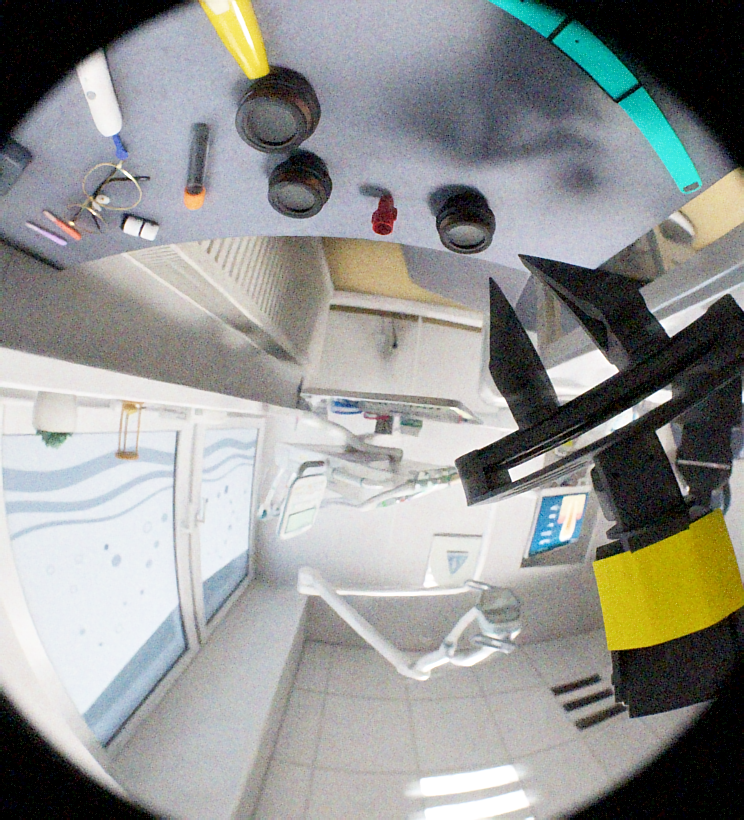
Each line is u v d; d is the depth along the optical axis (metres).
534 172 0.109
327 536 1.913
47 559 0.354
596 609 1.826
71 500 0.461
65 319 0.277
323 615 1.895
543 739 0.775
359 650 1.832
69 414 0.287
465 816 0.394
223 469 1.383
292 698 1.228
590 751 0.539
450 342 1.932
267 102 0.070
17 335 0.194
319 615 1.896
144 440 0.765
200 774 0.356
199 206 0.161
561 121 0.068
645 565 0.057
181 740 0.474
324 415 0.657
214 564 1.297
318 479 0.709
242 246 0.533
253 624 1.386
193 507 1.063
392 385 1.933
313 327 1.367
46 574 0.340
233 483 1.521
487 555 1.882
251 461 1.775
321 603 1.899
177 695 0.693
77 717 0.222
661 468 0.062
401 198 0.165
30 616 0.244
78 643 0.368
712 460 0.203
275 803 0.450
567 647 1.655
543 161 0.099
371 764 0.775
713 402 0.192
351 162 0.134
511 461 0.129
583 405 0.086
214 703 0.729
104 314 0.361
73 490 0.471
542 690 1.222
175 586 0.922
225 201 0.172
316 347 1.526
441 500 1.903
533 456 0.123
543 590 1.856
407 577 1.892
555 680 1.288
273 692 0.897
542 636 1.837
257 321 0.712
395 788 0.609
